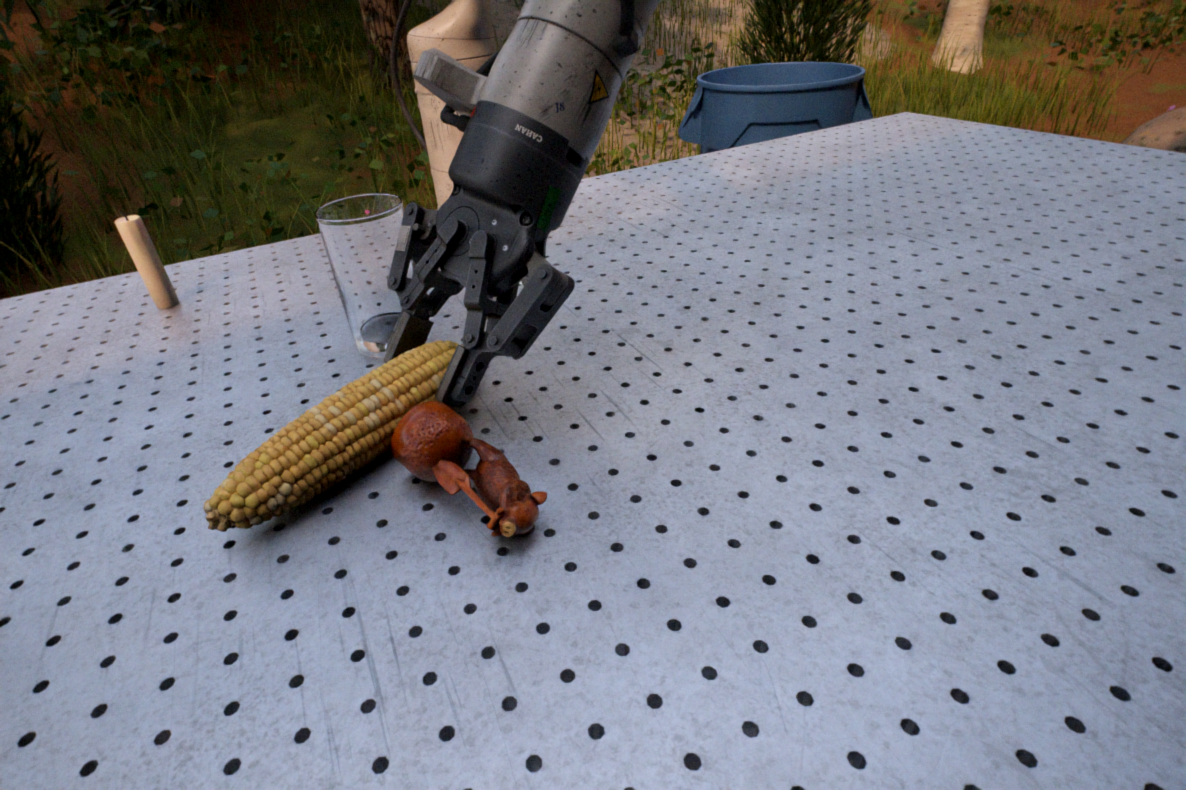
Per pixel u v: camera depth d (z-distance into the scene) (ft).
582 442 1.227
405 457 1.096
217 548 1.065
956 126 3.077
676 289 1.775
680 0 20.168
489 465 1.065
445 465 1.080
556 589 0.937
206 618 0.944
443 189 2.334
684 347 1.501
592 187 2.697
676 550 0.981
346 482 1.183
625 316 1.661
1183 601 0.838
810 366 1.388
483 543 1.026
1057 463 1.074
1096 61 18.196
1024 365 1.325
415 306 1.315
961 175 2.430
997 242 1.870
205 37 13.189
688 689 0.791
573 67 1.097
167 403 1.477
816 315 1.582
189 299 2.005
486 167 1.126
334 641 0.892
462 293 1.871
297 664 0.866
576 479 1.138
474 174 1.134
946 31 17.627
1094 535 0.941
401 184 10.276
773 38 12.920
